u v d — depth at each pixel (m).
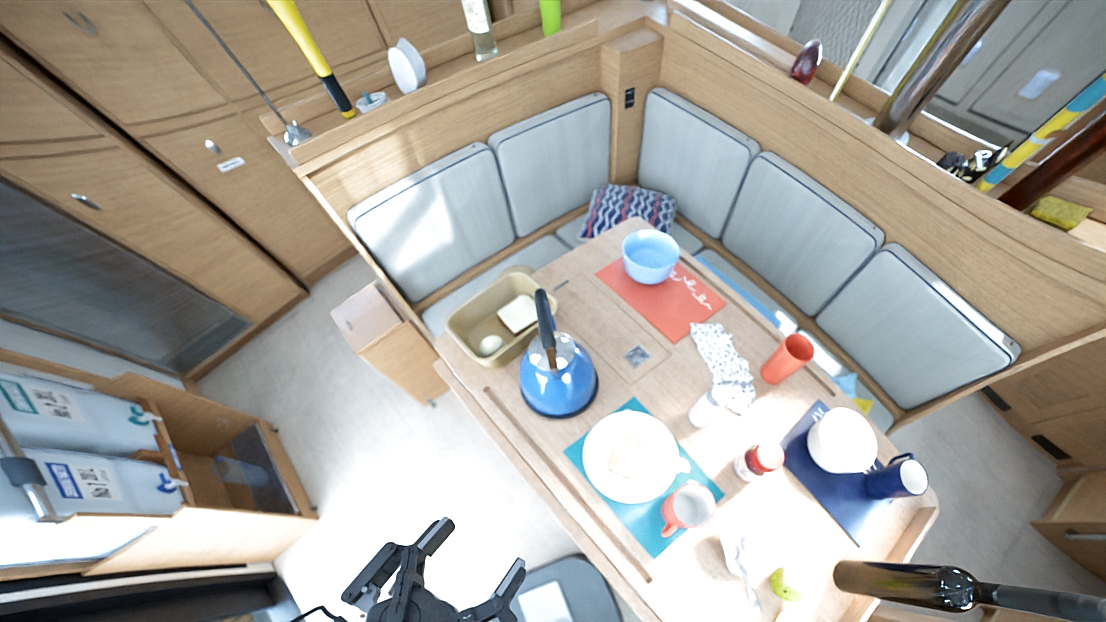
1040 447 1.412
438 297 1.068
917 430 1.440
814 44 0.612
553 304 0.612
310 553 1.267
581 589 0.971
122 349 1.188
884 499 0.552
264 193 1.182
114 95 0.911
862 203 0.726
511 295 0.659
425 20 1.117
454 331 0.603
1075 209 0.555
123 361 1.211
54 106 0.857
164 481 0.811
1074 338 0.572
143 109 0.937
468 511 1.322
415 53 0.614
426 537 0.243
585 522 0.565
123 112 0.928
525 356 0.522
